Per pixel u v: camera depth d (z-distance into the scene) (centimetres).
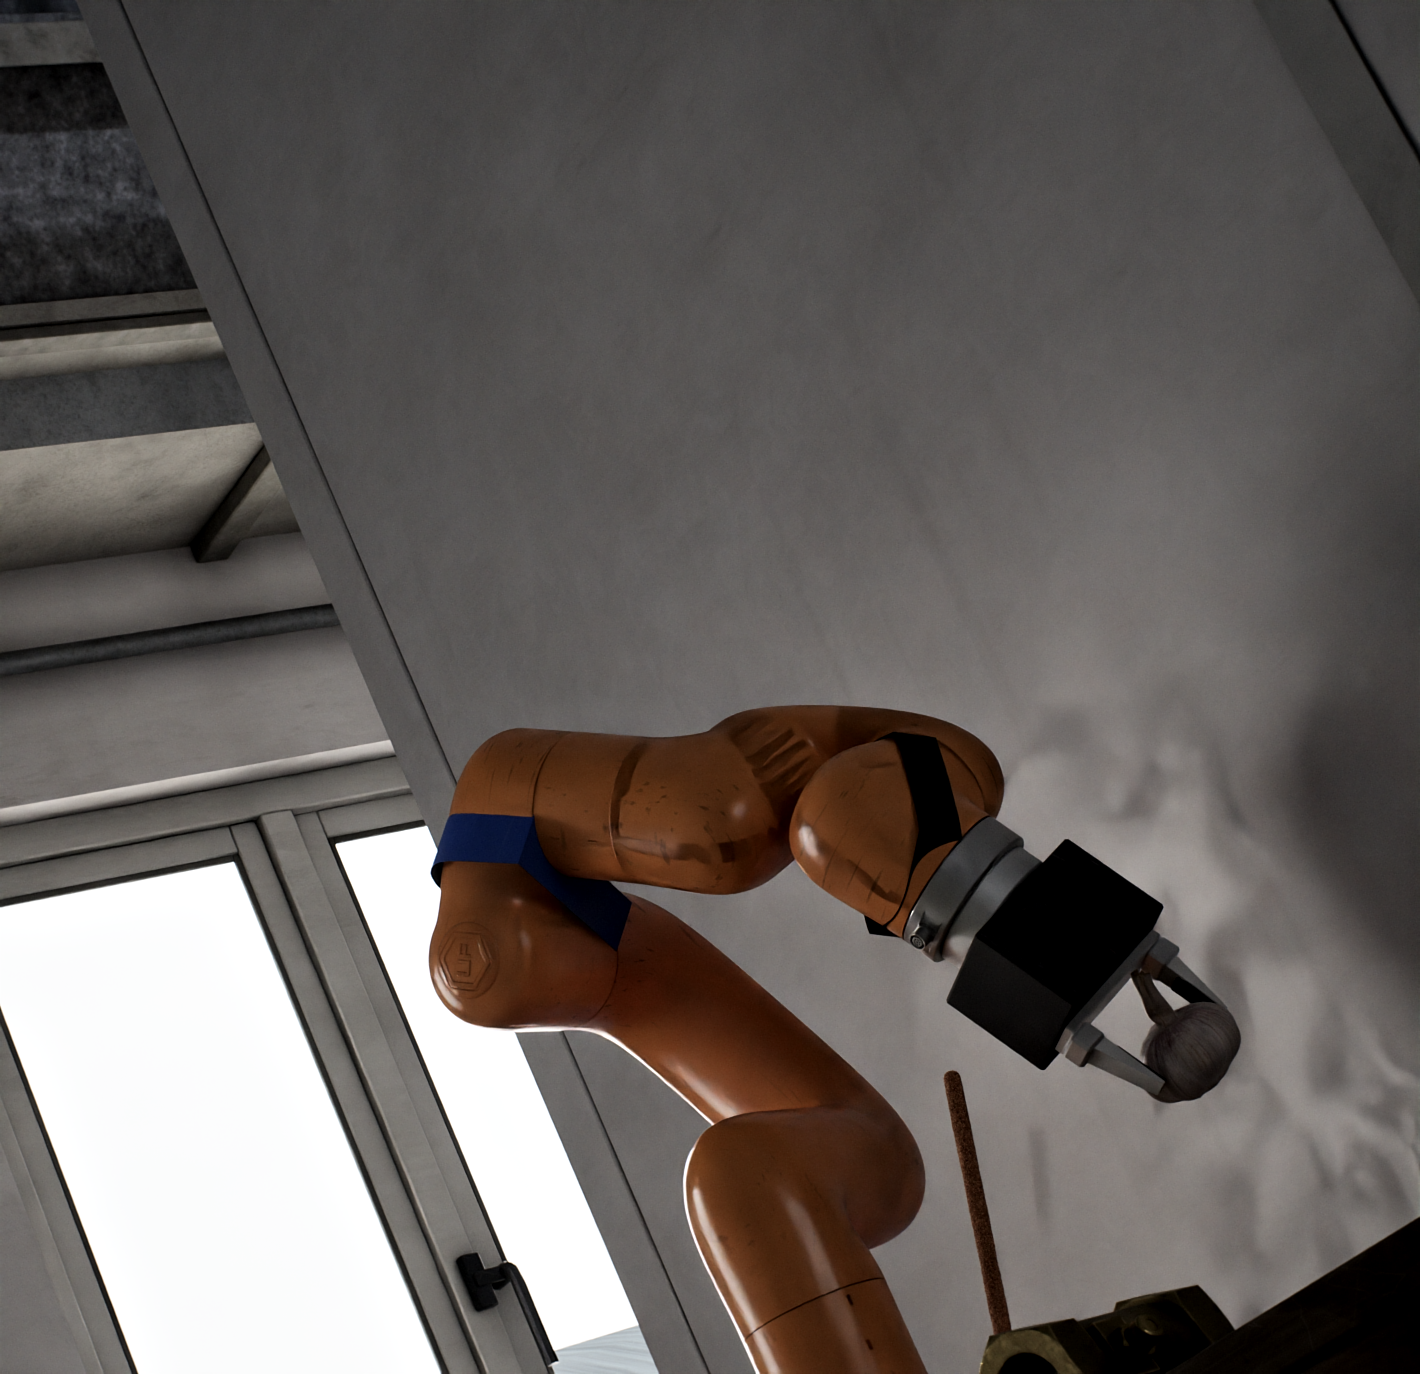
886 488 227.2
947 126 218.2
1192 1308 137.4
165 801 392.5
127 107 294.6
